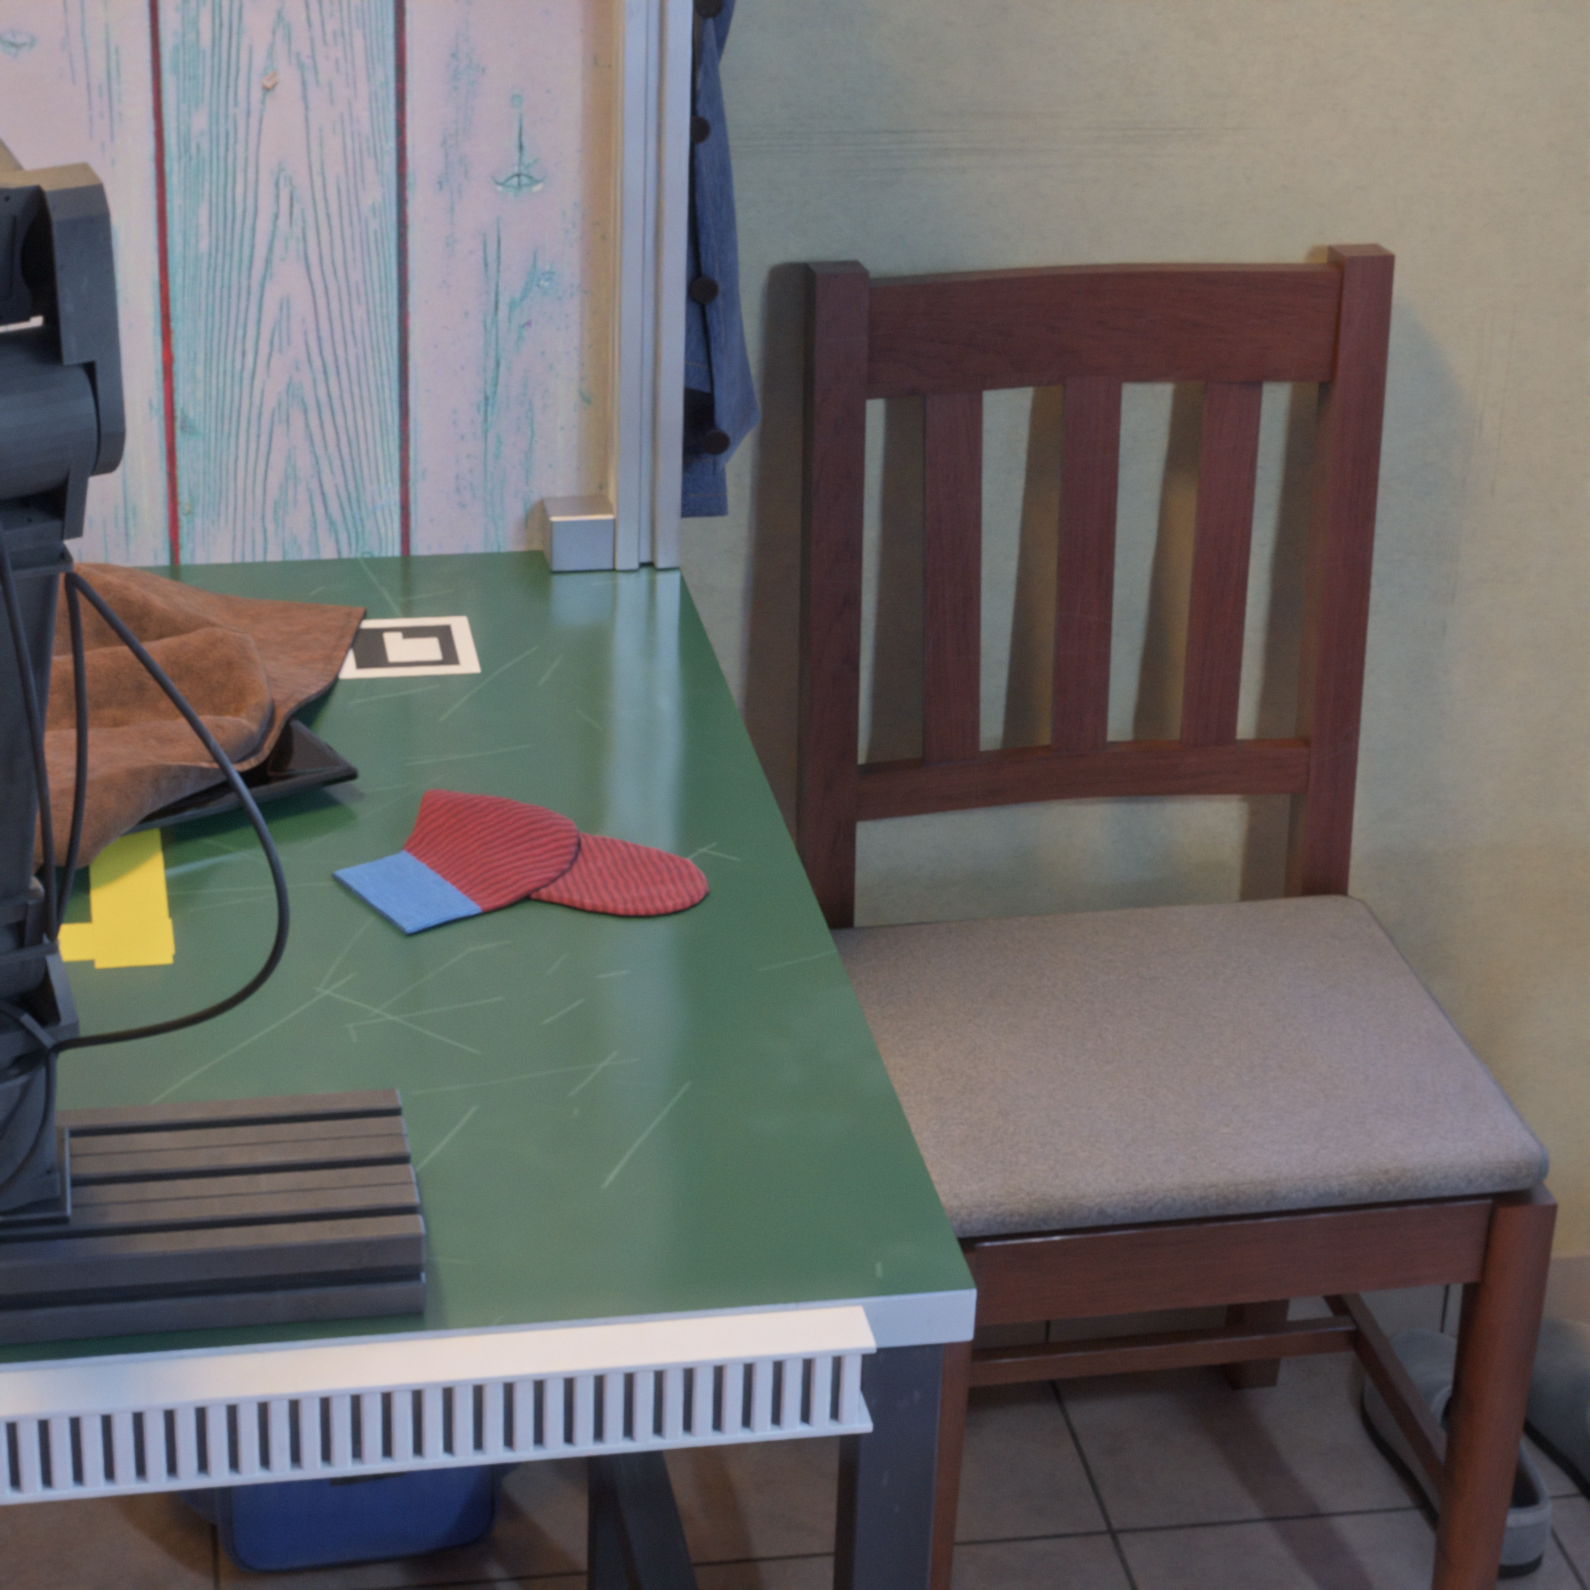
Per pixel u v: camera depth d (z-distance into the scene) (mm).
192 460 2256
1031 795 2686
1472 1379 2480
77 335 1345
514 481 2300
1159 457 2677
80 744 1446
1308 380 2609
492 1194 1653
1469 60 2584
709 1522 2797
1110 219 2591
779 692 2708
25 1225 1541
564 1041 1776
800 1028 1795
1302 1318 3018
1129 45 2539
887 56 2514
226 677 2031
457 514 2303
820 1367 1564
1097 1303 2393
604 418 2293
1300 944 2642
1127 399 2653
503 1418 1549
